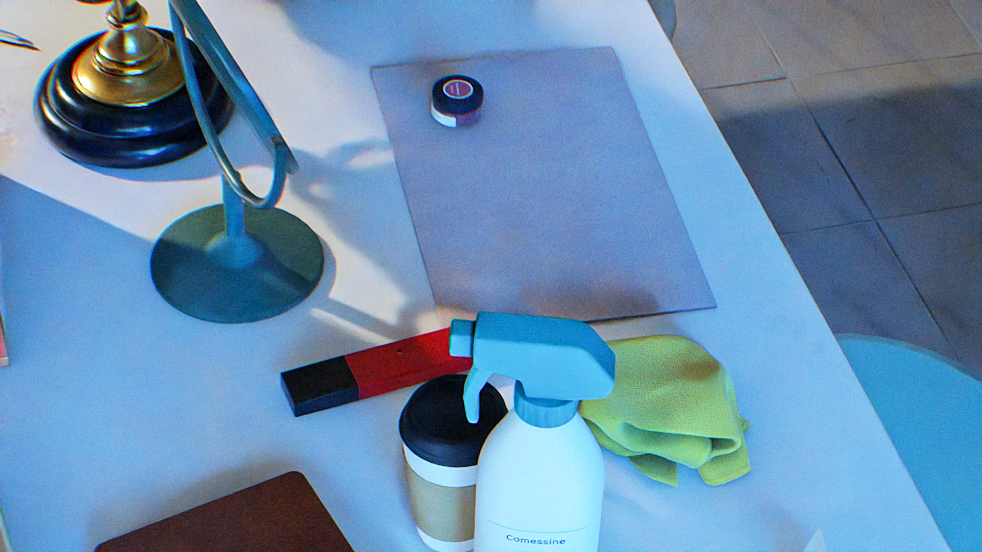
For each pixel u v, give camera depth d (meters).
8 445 1.349
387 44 1.654
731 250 1.537
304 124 1.581
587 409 1.360
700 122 1.628
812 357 1.475
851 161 2.817
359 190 1.539
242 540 1.300
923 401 1.888
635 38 1.689
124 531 1.314
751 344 1.477
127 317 1.434
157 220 1.498
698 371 1.401
